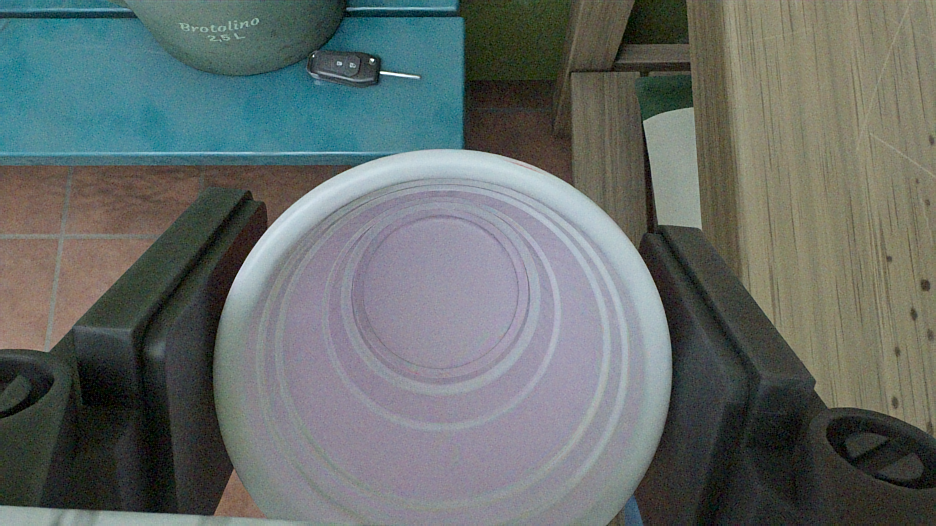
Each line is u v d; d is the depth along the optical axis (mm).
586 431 96
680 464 80
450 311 132
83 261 1088
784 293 196
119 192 1112
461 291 131
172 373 68
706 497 73
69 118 664
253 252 78
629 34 1013
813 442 62
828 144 205
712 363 73
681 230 98
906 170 203
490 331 133
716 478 72
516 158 1116
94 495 62
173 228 83
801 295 196
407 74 661
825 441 62
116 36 682
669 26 993
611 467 86
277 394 91
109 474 62
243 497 1010
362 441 105
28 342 1062
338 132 658
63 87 671
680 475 79
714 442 71
